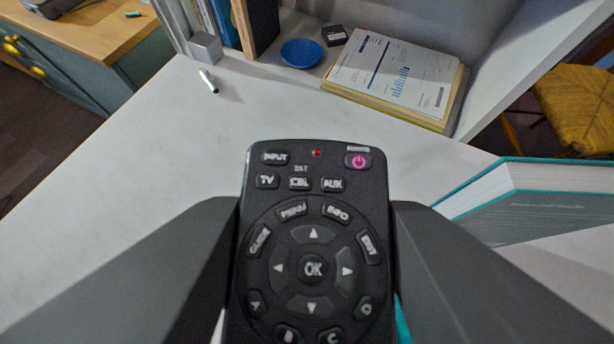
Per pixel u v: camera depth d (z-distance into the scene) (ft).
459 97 1.978
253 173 0.296
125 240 0.988
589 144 2.957
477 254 0.225
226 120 1.255
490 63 1.716
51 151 4.460
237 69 1.414
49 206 1.044
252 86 1.358
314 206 0.284
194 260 0.211
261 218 0.281
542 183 0.472
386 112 1.861
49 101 4.960
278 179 0.291
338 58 2.009
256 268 0.264
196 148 1.180
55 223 1.013
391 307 0.256
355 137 1.221
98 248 0.973
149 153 1.164
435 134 1.237
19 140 4.549
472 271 0.207
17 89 5.085
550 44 1.051
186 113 1.270
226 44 2.166
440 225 0.264
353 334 0.247
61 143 4.537
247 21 1.825
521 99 5.178
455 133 1.764
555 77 3.399
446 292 0.187
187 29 1.309
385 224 0.281
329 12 2.325
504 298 0.183
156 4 1.192
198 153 1.168
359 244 0.275
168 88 1.343
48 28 2.267
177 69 1.406
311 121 1.260
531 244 1.006
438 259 0.218
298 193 0.290
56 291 0.904
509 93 1.232
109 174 1.113
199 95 1.324
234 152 1.173
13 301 0.888
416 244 0.235
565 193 0.455
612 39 4.453
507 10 1.714
